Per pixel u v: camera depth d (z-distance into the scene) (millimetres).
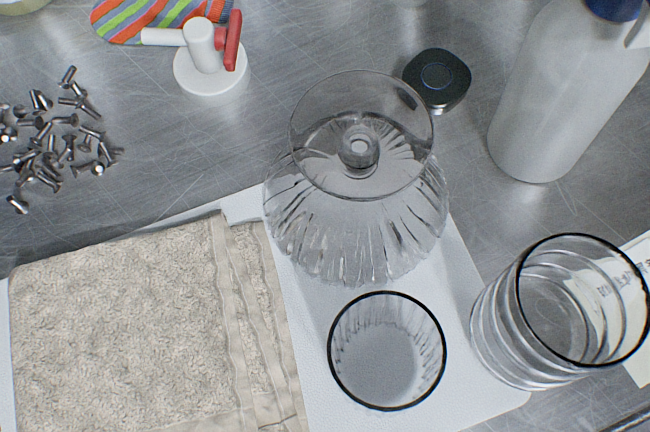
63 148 535
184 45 501
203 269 469
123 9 577
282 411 435
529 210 490
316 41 554
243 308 461
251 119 532
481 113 520
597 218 484
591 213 486
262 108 535
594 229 481
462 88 507
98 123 541
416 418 440
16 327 460
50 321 462
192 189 514
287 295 475
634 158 499
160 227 500
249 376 445
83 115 544
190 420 433
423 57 519
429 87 509
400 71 539
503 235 484
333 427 441
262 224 486
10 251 506
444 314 463
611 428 520
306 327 466
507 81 529
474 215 491
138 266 473
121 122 539
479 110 521
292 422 432
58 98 533
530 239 482
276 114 532
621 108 514
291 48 554
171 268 471
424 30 551
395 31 553
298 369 456
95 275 472
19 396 440
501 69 533
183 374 444
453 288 469
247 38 560
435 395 444
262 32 561
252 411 433
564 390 444
